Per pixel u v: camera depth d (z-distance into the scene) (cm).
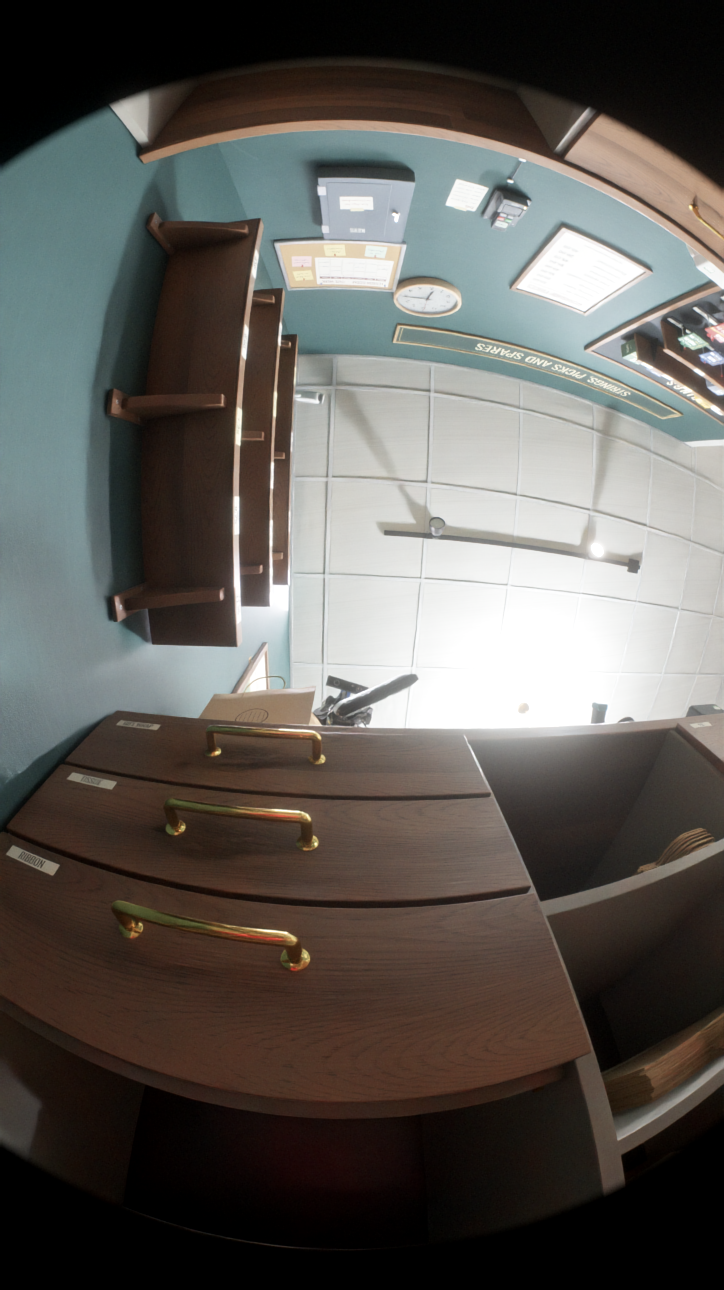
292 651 256.5
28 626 32.4
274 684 201.7
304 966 19.3
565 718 278.0
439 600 243.7
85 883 22.3
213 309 42.2
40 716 34.6
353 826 33.1
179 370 46.5
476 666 260.8
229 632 63.6
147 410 44.4
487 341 142.7
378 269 91.4
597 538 224.3
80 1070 17.3
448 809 35.2
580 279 67.7
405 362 186.1
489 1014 15.1
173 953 18.8
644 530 219.2
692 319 54.4
